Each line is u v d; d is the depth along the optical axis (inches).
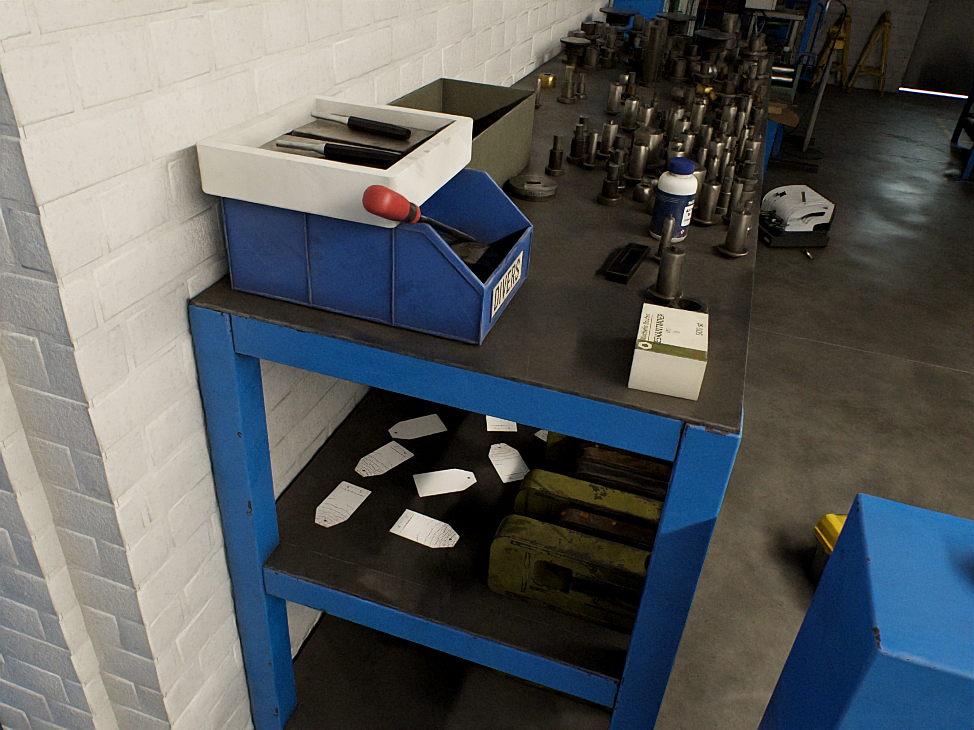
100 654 45.66
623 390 34.16
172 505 41.91
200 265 39.58
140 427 37.90
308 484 53.99
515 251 38.81
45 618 42.87
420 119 40.93
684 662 85.00
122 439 36.83
